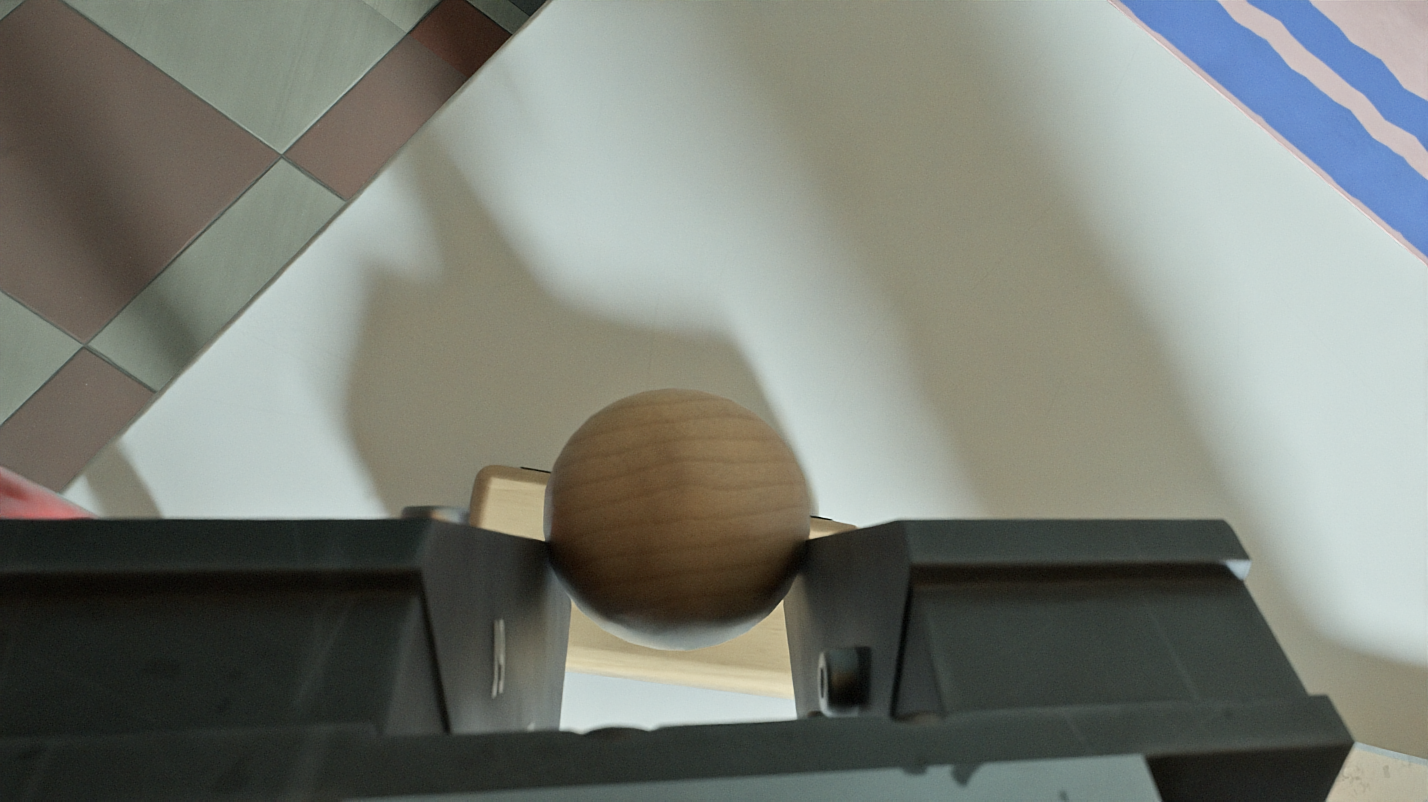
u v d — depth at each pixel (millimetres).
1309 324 251
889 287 223
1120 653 76
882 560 88
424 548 70
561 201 206
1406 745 240
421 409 193
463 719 82
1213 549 84
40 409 830
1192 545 84
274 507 184
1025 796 61
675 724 61
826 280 219
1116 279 238
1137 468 232
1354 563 244
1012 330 229
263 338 188
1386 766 224
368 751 56
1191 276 244
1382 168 264
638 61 215
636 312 207
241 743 55
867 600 95
